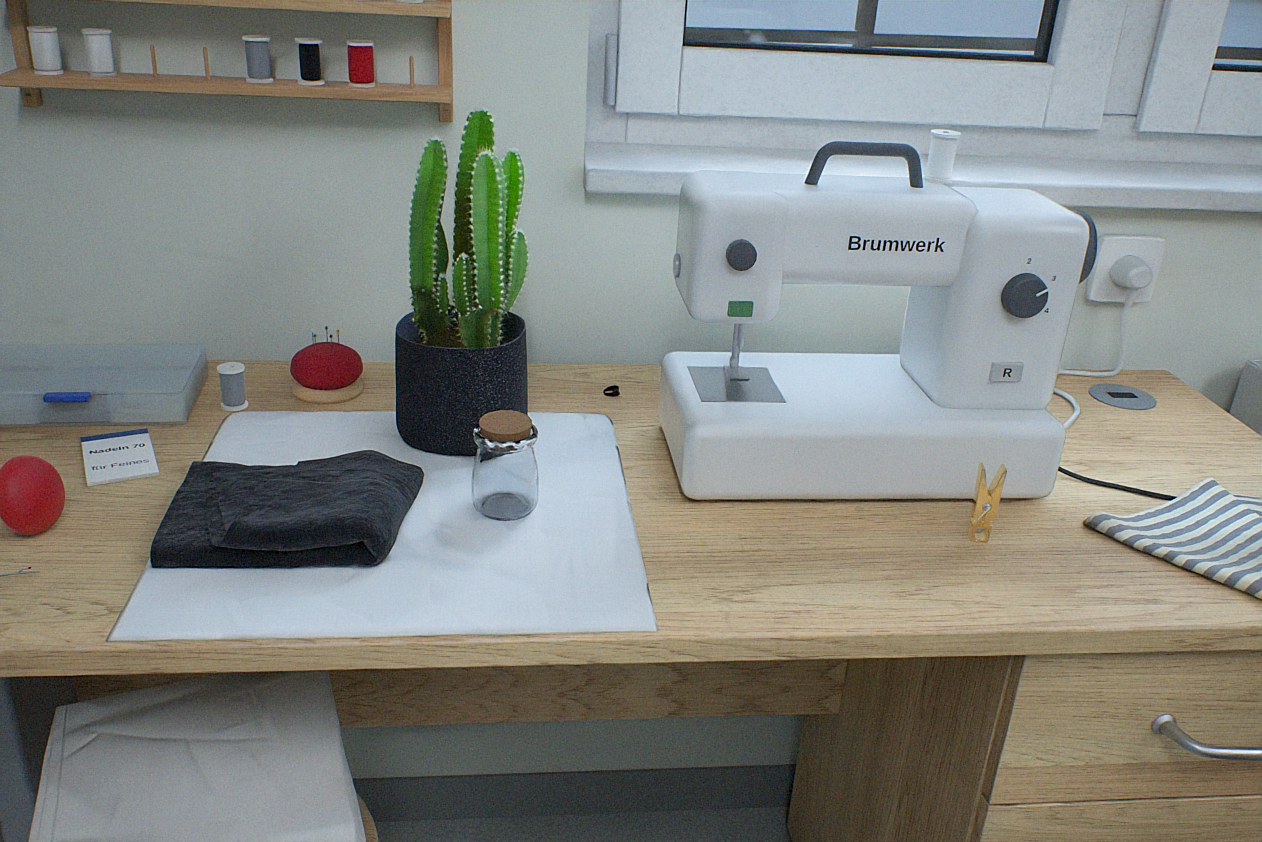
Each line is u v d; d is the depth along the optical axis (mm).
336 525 881
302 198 1253
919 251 981
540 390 1245
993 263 983
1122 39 1406
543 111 1241
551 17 1200
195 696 1019
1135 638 885
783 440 996
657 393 1255
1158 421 1261
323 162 1239
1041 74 1394
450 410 1057
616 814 1685
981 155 1451
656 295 1347
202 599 844
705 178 993
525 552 931
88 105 1188
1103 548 993
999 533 1007
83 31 1112
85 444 1058
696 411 1008
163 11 1157
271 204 1252
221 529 898
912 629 862
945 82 1386
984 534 993
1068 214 989
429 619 837
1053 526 1024
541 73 1223
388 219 1274
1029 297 986
